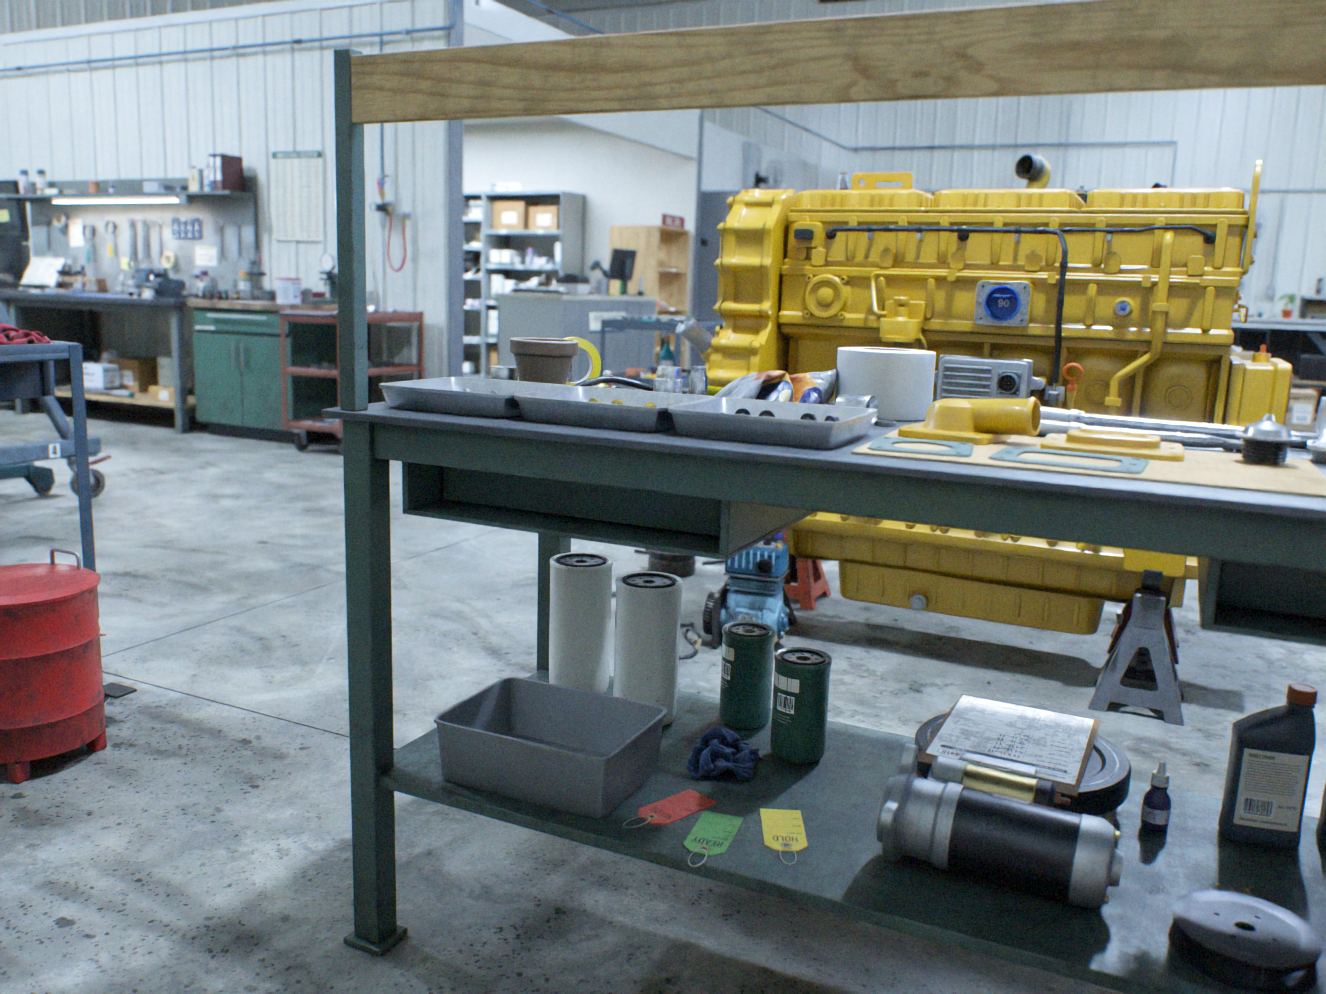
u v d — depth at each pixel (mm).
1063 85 1103
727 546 1415
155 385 8073
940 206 3001
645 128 9270
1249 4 1022
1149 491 1120
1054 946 1295
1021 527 1210
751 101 1246
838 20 1190
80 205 8379
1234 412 2791
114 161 8223
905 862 1480
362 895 1730
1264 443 1305
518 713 1853
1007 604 3137
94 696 2363
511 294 8548
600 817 1572
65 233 8501
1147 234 2767
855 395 1597
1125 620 3348
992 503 1220
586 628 1988
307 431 7069
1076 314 2858
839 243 3113
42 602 2210
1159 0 1054
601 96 1326
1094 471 1214
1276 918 1304
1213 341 2721
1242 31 1028
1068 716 1794
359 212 1526
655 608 1847
